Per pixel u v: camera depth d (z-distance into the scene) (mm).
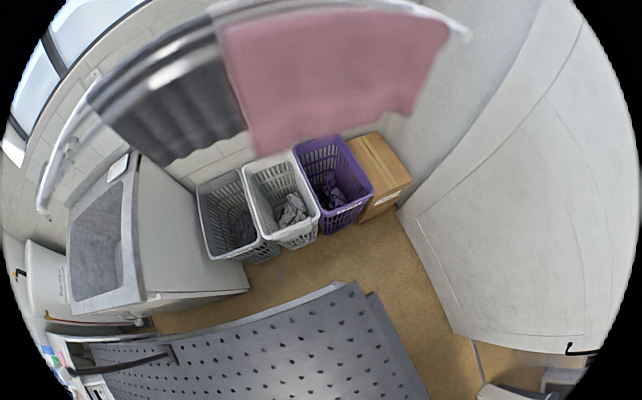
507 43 234
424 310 997
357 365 341
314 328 386
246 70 139
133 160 449
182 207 699
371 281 1098
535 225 336
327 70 175
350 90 219
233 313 1019
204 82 299
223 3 235
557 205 248
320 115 230
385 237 1207
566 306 170
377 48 166
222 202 986
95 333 514
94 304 250
